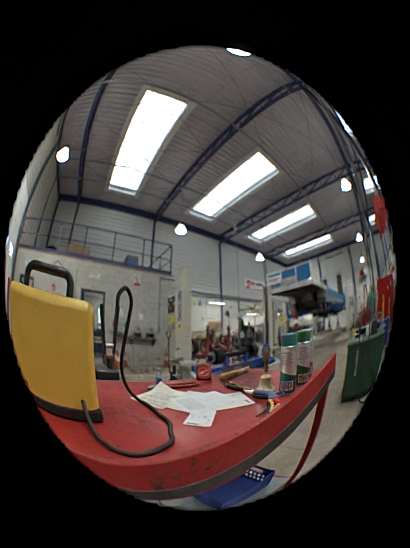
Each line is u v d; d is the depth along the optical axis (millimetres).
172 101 5463
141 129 6757
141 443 268
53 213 8100
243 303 16486
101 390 533
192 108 5430
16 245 3026
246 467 216
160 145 7347
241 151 7739
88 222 9853
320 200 10179
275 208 11976
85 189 9183
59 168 6454
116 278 5933
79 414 258
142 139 7364
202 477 167
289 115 4995
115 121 5400
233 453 208
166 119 6364
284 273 7746
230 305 15514
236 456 210
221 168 9044
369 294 2546
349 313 6668
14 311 175
